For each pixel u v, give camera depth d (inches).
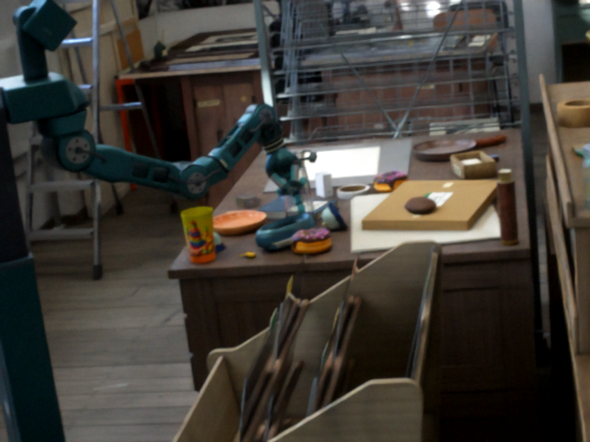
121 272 243.51
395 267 110.21
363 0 186.84
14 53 257.61
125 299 226.77
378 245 119.34
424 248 109.30
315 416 81.52
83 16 294.70
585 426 77.30
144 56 346.34
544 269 216.23
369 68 242.51
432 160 152.03
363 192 138.63
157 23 360.58
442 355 119.06
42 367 109.97
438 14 325.90
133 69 262.11
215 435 107.80
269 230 121.57
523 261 115.05
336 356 98.45
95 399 182.27
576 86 132.07
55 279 243.89
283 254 121.09
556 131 111.84
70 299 230.32
